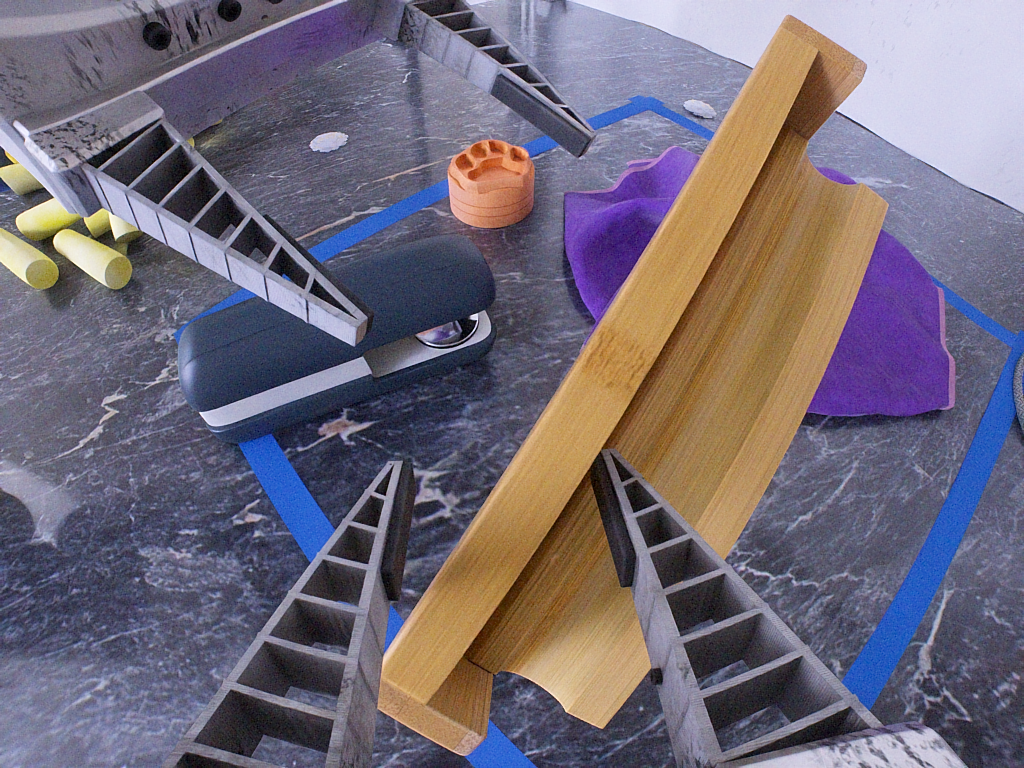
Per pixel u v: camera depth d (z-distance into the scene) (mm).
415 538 218
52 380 263
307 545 214
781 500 225
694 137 405
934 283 314
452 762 164
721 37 517
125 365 270
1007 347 280
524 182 312
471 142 392
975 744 160
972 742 160
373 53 520
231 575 204
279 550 212
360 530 90
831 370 258
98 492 222
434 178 363
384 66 493
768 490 229
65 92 87
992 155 373
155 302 299
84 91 90
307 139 406
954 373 255
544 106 135
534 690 182
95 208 96
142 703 167
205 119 126
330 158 385
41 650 177
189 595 196
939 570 198
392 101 440
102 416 249
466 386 262
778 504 224
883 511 219
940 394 250
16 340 283
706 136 407
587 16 595
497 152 333
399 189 356
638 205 285
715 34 520
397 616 198
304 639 74
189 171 102
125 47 90
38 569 196
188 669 177
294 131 416
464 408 255
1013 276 323
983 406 252
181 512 219
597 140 395
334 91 462
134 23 88
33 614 185
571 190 354
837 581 201
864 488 227
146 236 341
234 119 444
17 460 230
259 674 62
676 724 59
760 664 67
